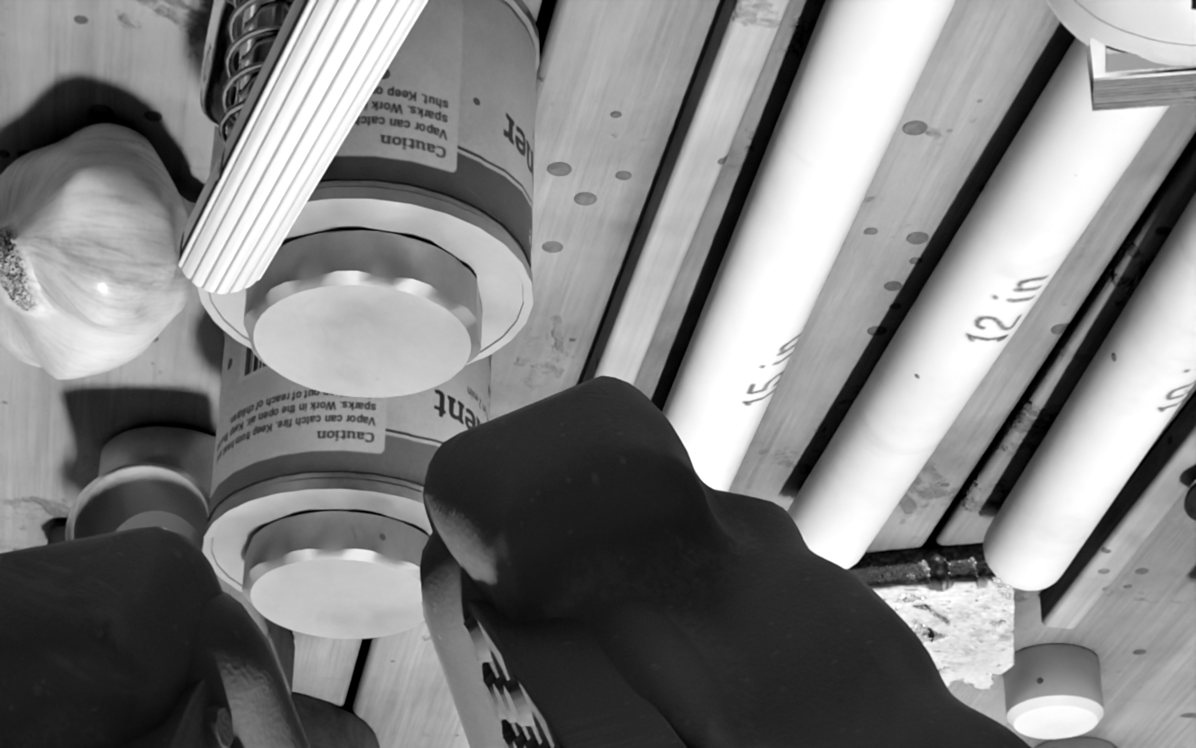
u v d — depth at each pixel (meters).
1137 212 0.694
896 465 0.758
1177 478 0.793
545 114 0.660
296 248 0.580
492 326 0.613
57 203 0.631
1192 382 0.723
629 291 0.708
